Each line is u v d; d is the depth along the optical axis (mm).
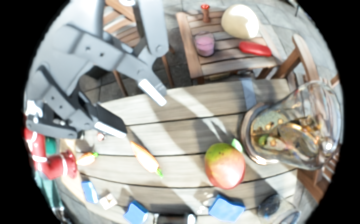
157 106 435
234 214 307
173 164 396
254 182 338
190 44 564
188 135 401
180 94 427
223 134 382
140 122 439
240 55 511
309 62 258
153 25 60
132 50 83
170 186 387
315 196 164
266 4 995
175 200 375
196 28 576
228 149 278
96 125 90
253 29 468
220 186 280
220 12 570
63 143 665
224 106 394
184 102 420
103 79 1199
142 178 407
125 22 354
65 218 925
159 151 411
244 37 512
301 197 646
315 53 784
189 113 411
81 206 1046
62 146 665
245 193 338
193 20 590
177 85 1019
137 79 82
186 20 597
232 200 342
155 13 54
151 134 424
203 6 492
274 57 478
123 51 61
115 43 61
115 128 106
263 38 503
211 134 389
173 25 1143
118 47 60
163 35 68
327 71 715
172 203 375
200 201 361
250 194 333
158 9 53
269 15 965
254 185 336
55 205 887
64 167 520
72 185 601
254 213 315
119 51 57
